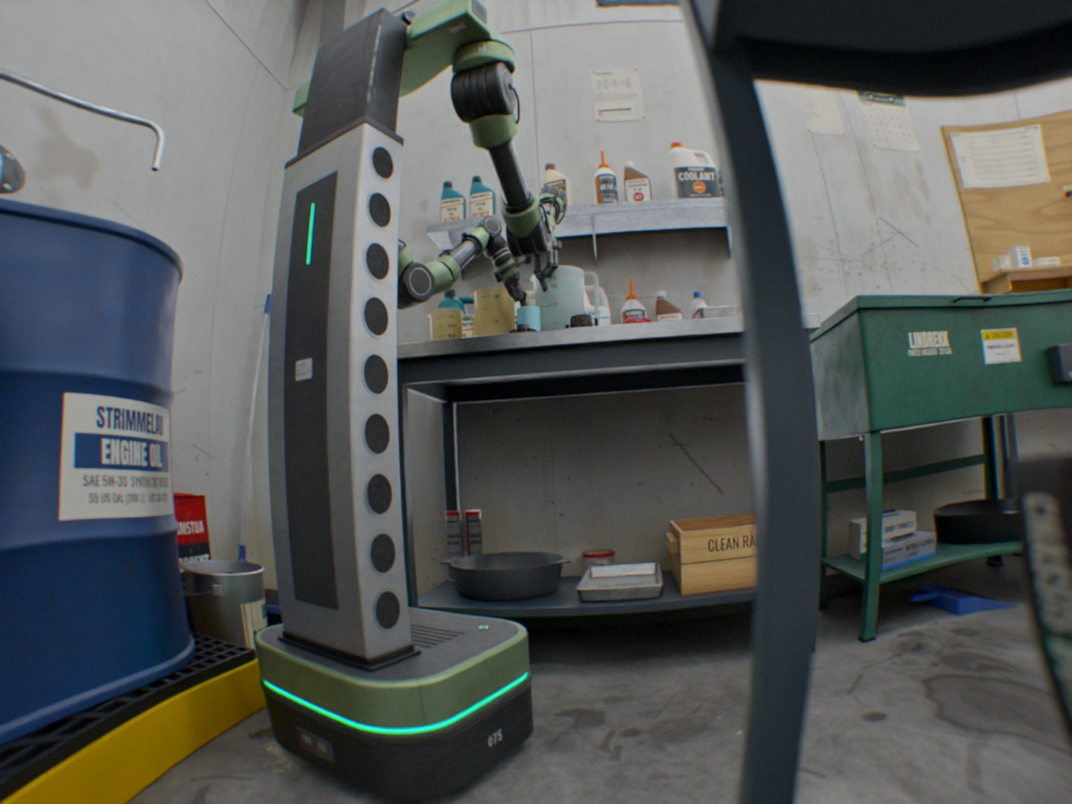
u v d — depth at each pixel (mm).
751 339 329
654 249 2145
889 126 2059
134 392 902
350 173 939
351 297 901
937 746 735
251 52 2116
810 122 2114
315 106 1054
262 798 720
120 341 867
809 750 813
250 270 2324
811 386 312
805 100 2128
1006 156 1945
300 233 986
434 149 2321
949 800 633
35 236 753
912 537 1429
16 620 688
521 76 2312
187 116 1728
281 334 985
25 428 717
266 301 2322
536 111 2279
